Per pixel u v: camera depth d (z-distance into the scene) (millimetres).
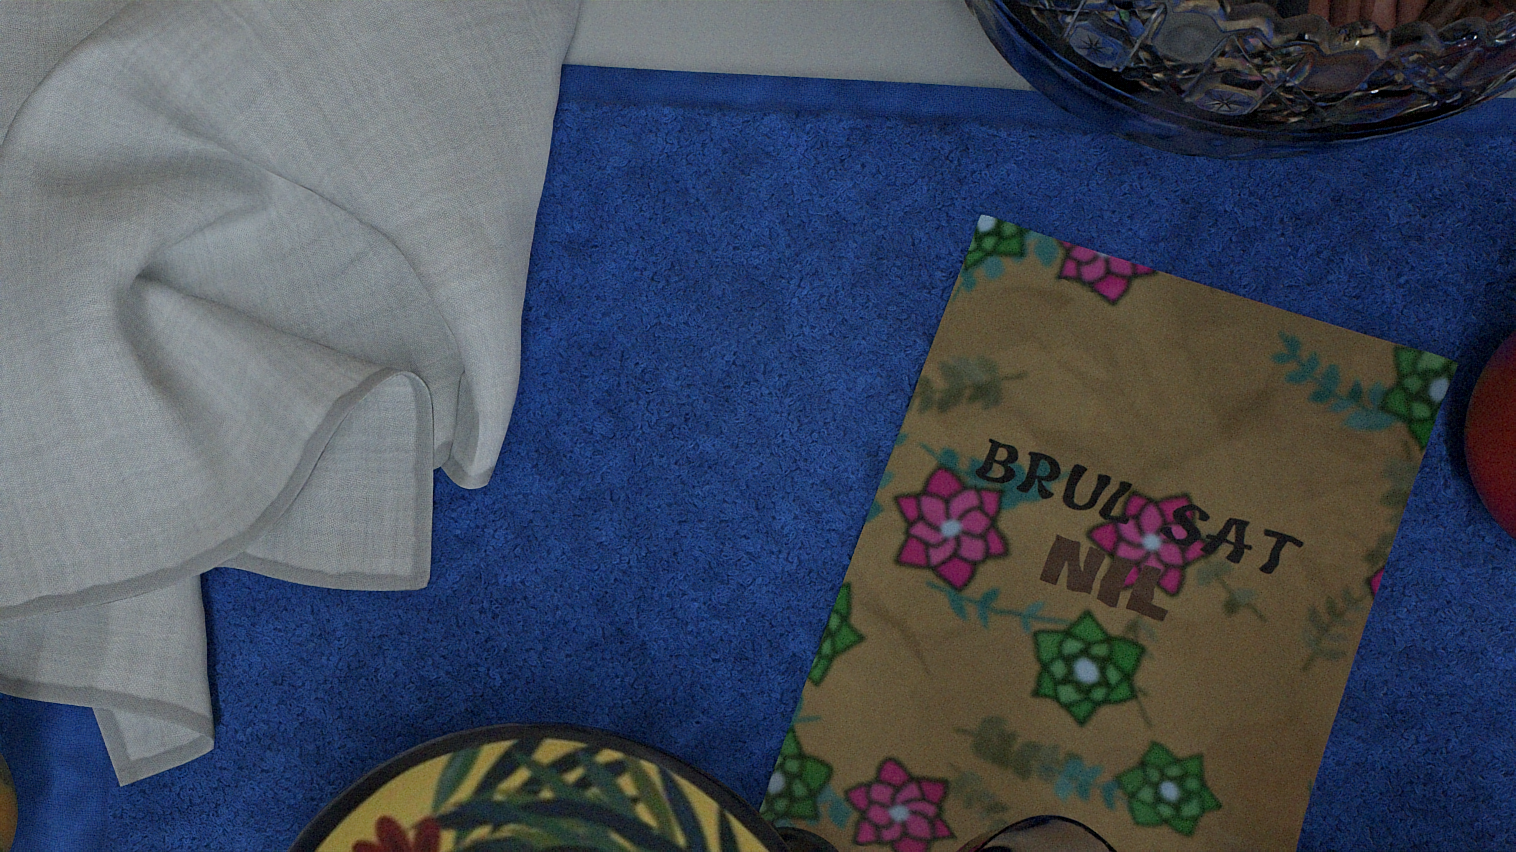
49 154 487
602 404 502
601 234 513
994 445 500
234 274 506
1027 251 512
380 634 487
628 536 494
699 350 506
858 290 510
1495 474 476
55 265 462
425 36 470
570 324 507
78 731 480
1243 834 477
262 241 508
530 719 483
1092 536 495
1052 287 510
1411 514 499
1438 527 498
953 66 529
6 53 518
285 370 480
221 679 484
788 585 492
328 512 492
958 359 504
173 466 472
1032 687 486
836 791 477
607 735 415
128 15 478
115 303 463
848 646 487
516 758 410
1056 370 505
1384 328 510
